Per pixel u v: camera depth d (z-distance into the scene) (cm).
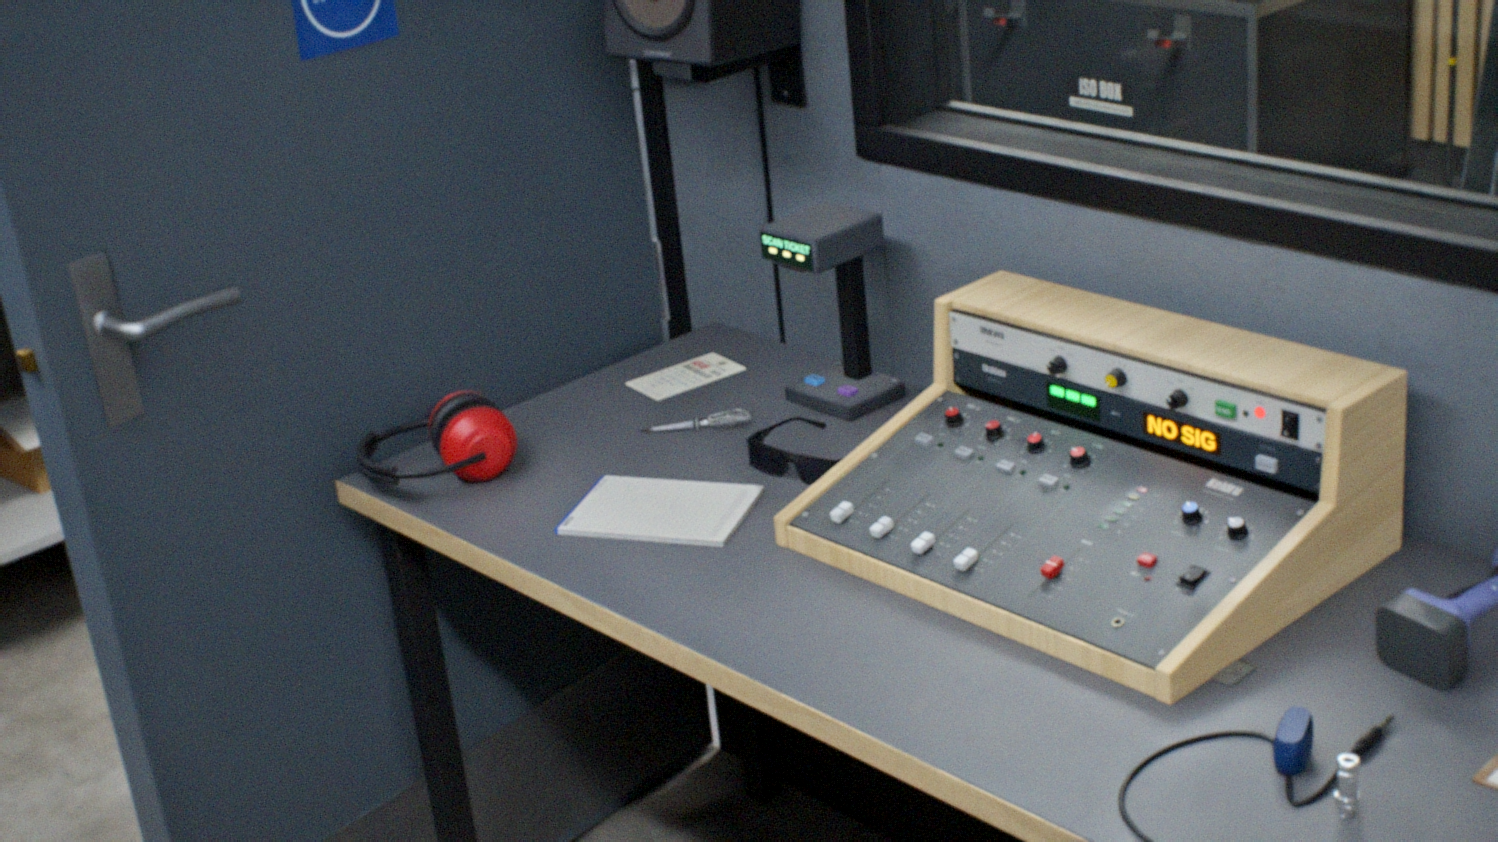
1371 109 531.8
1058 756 187.7
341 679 272.2
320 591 266.6
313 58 249.1
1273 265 221.1
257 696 262.4
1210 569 203.0
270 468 256.7
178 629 251.2
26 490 392.0
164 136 236.0
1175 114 515.6
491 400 256.9
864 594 218.5
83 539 241.3
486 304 277.9
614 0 250.1
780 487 243.9
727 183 284.5
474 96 269.0
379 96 257.6
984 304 236.0
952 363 240.8
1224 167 233.0
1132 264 235.7
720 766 329.3
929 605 215.0
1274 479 224.4
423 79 262.2
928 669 203.5
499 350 281.4
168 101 235.5
